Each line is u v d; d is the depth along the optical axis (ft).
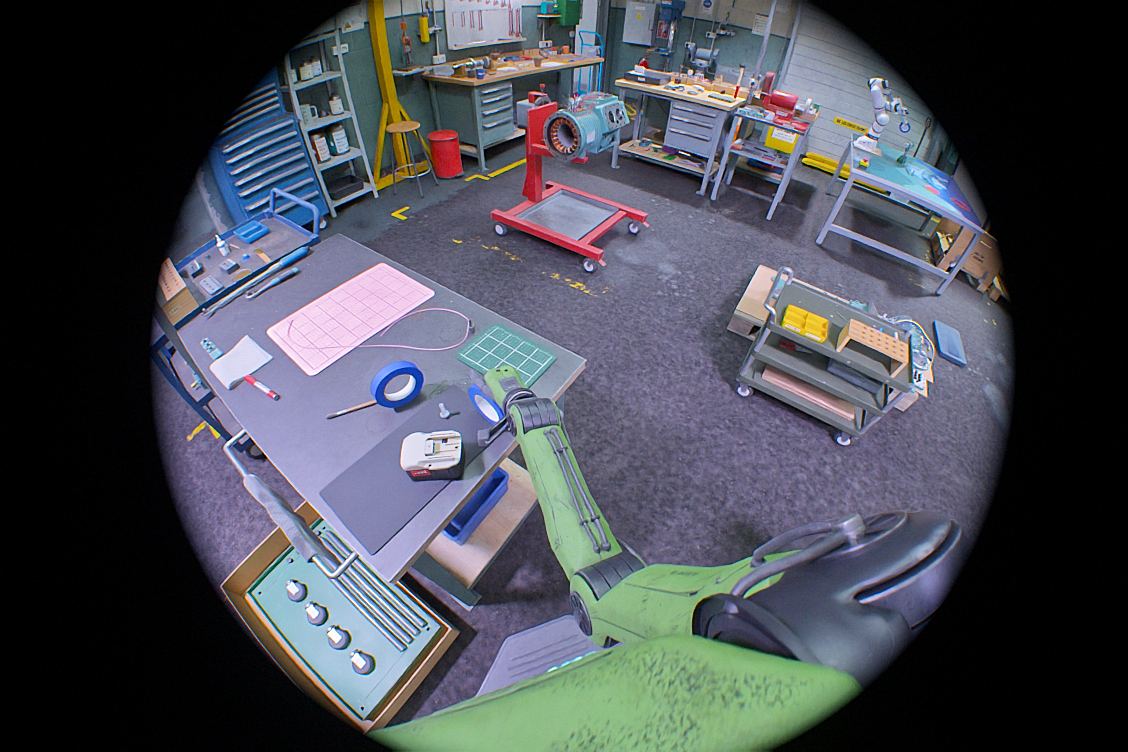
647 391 6.782
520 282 8.682
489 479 4.821
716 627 0.545
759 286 8.348
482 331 3.625
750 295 8.094
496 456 2.768
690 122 11.185
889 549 0.457
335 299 3.797
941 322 8.905
